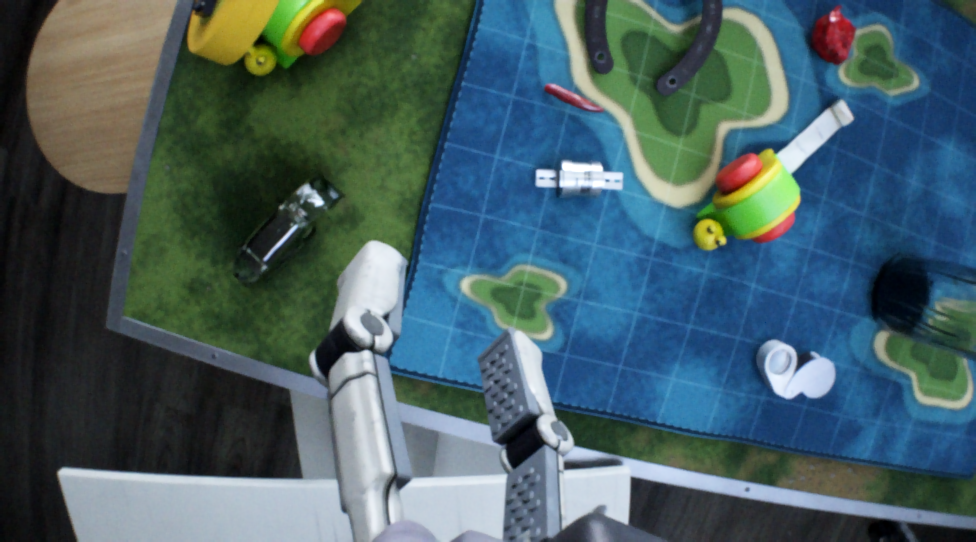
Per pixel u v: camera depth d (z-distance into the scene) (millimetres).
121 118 657
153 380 1383
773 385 469
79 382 1376
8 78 1236
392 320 131
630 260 467
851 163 461
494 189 452
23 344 1352
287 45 386
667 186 458
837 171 462
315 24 381
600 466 495
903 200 469
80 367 1369
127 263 450
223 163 443
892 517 525
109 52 642
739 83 447
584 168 429
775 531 1530
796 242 470
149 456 1416
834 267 475
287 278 460
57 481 1419
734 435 494
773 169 400
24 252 1313
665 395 485
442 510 474
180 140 438
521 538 117
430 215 452
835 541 1552
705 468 502
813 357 486
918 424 506
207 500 465
